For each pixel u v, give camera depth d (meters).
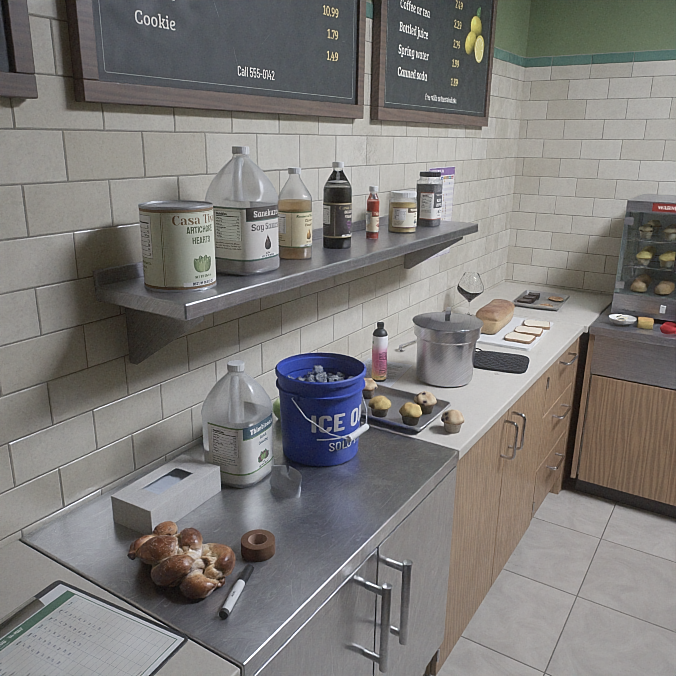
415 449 1.756
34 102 1.221
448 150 2.855
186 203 1.410
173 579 1.175
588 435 3.107
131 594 1.188
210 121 1.613
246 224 1.477
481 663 2.190
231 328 1.817
